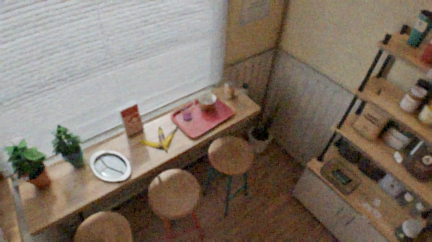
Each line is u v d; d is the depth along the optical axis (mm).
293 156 2479
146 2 1104
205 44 1494
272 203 2144
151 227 1962
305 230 1981
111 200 1959
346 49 1577
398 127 1397
